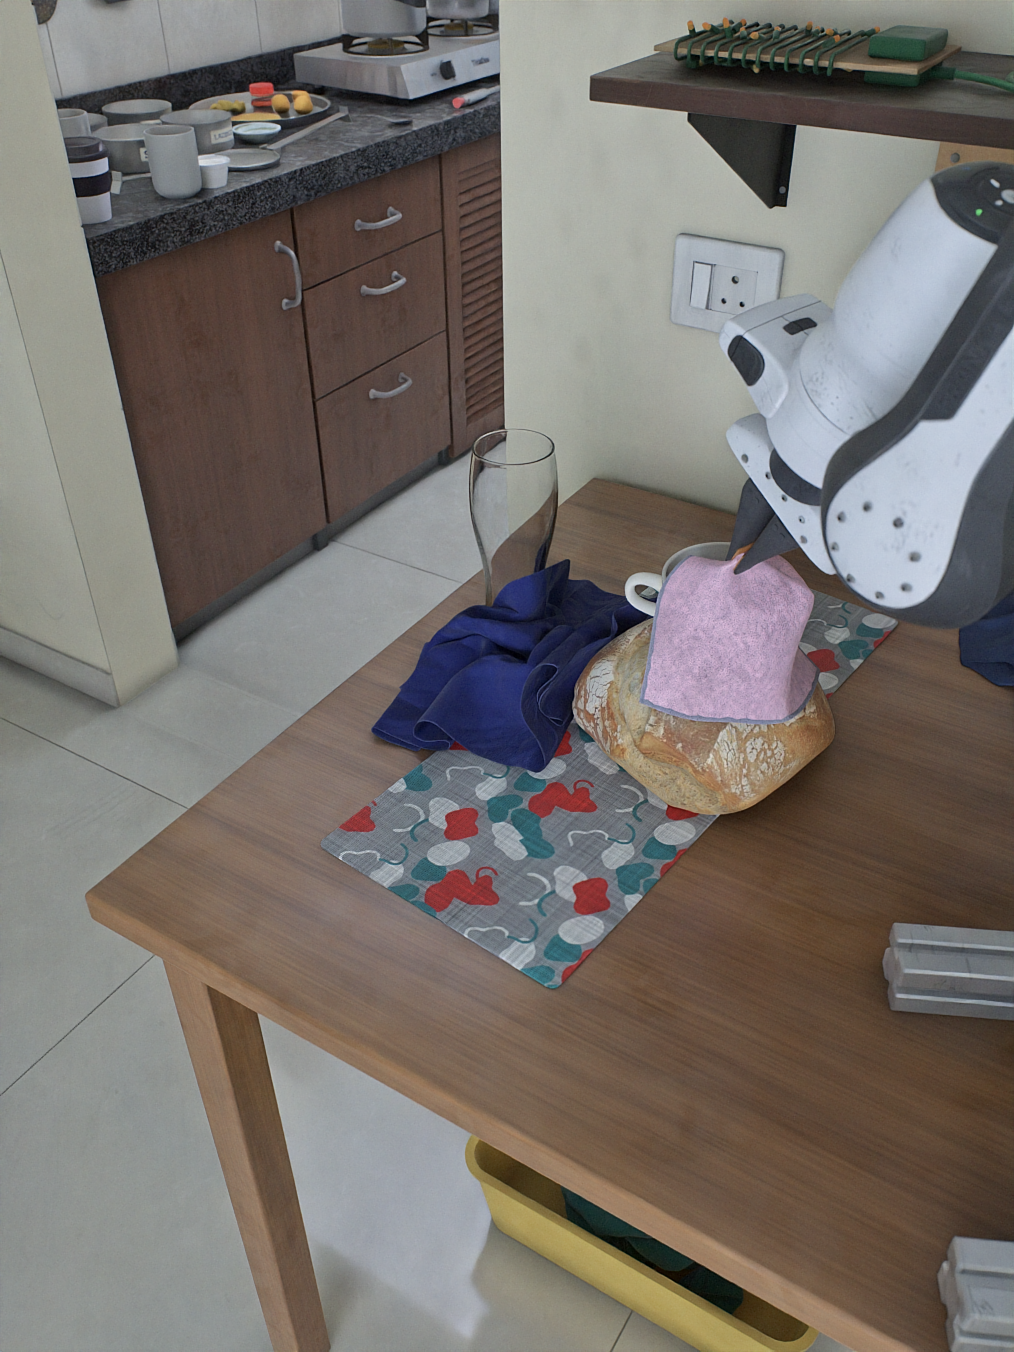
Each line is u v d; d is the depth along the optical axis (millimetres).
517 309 1299
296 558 2642
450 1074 711
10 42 1632
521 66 1151
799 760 882
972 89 823
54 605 2161
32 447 1935
